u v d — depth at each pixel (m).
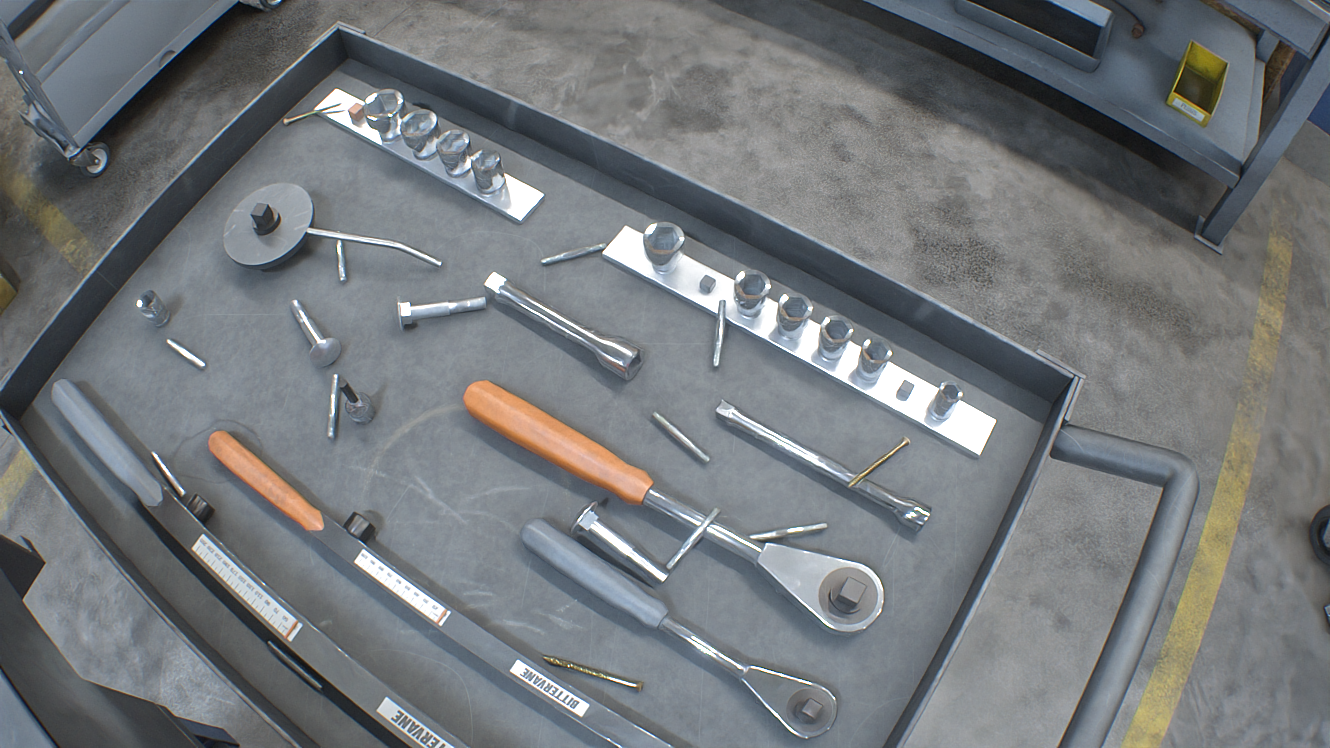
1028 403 0.575
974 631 1.307
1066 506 1.408
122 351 0.591
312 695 0.474
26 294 1.621
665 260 0.591
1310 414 1.487
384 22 2.012
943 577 0.517
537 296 0.614
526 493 0.543
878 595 0.493
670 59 1.919
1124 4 1.772
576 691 0.470
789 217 1.698
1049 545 1.375
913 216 1.705
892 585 0.515
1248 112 1.614
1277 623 1.278
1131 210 1.732
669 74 1.894
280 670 0.481
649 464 0.554
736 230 0.631
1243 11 1.225
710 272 0.617
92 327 0.602
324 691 0.476
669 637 0.500
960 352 0.591
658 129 1.812
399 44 1.965
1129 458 0.496
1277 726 1.181
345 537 0.511
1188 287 1.636
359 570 0.501
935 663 0.472
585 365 0.588
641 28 1.975
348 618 0.500
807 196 1.725
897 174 1.758
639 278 0.621
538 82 1.884
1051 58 1.649
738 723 0.475
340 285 0.619
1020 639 1.297
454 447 0.558
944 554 0.524
